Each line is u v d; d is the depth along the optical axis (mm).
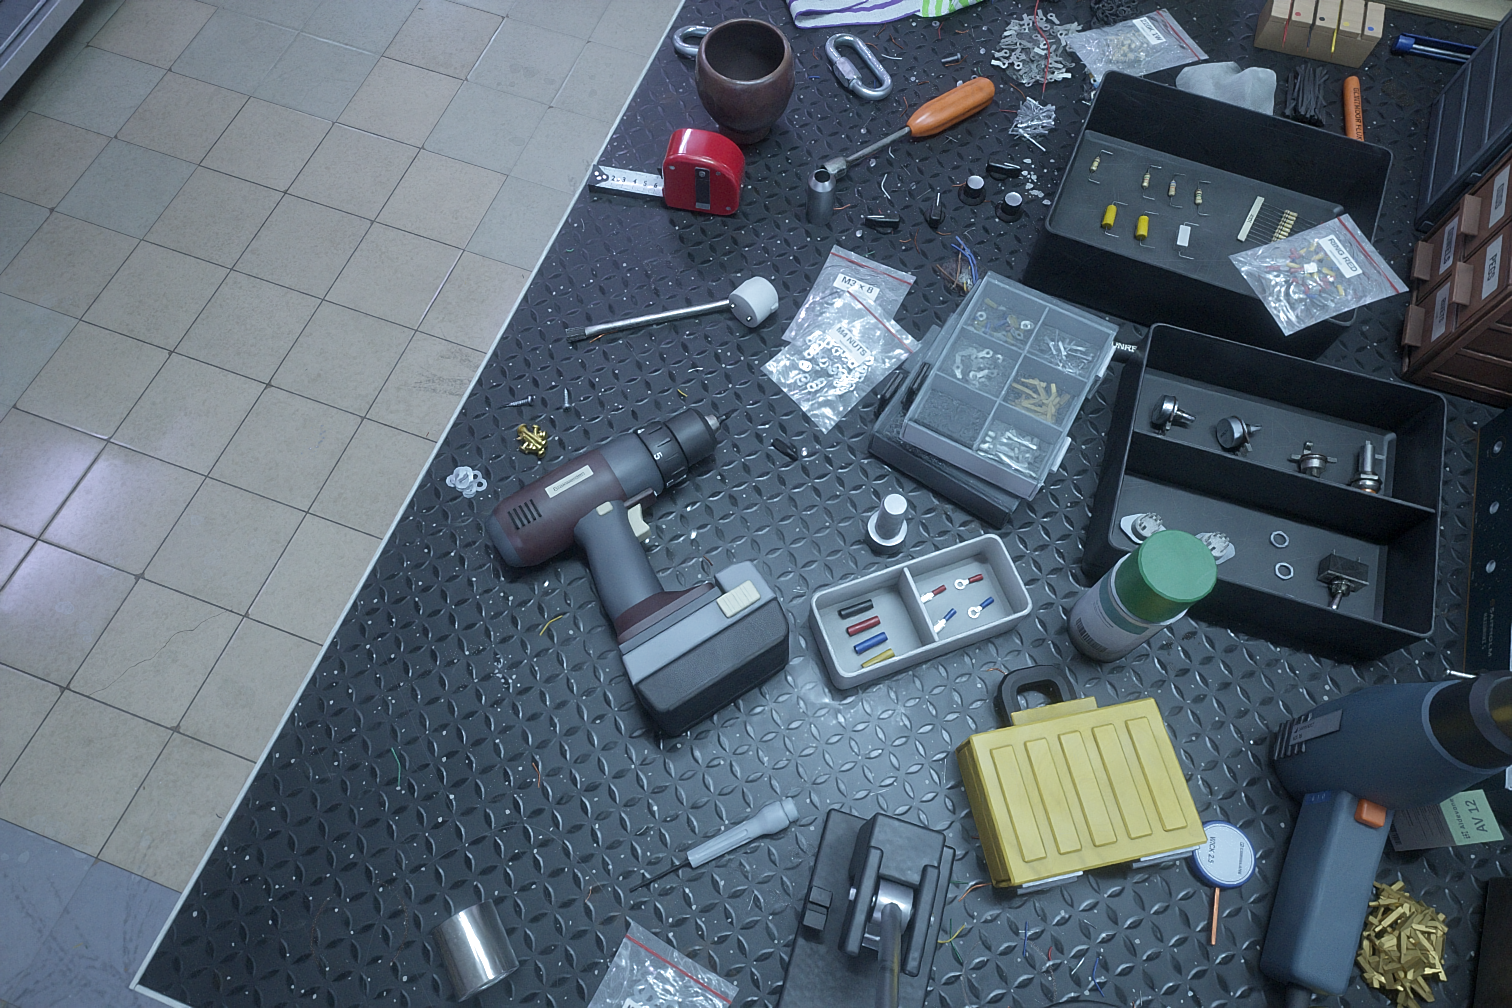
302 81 2083
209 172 1985
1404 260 861
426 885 659
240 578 1642
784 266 860
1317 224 869
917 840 570
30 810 1496
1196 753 693
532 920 650
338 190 1968
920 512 767
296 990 634
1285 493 735
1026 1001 631
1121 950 643
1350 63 947
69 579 1642
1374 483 751
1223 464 726
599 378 815
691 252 866
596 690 711
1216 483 752
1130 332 832
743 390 811
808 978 625
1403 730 560
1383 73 947
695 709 664
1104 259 785
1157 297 799
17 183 1972
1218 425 783
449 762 691
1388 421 777
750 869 662
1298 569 743
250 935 647
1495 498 743
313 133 2027
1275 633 728
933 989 634
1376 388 747
